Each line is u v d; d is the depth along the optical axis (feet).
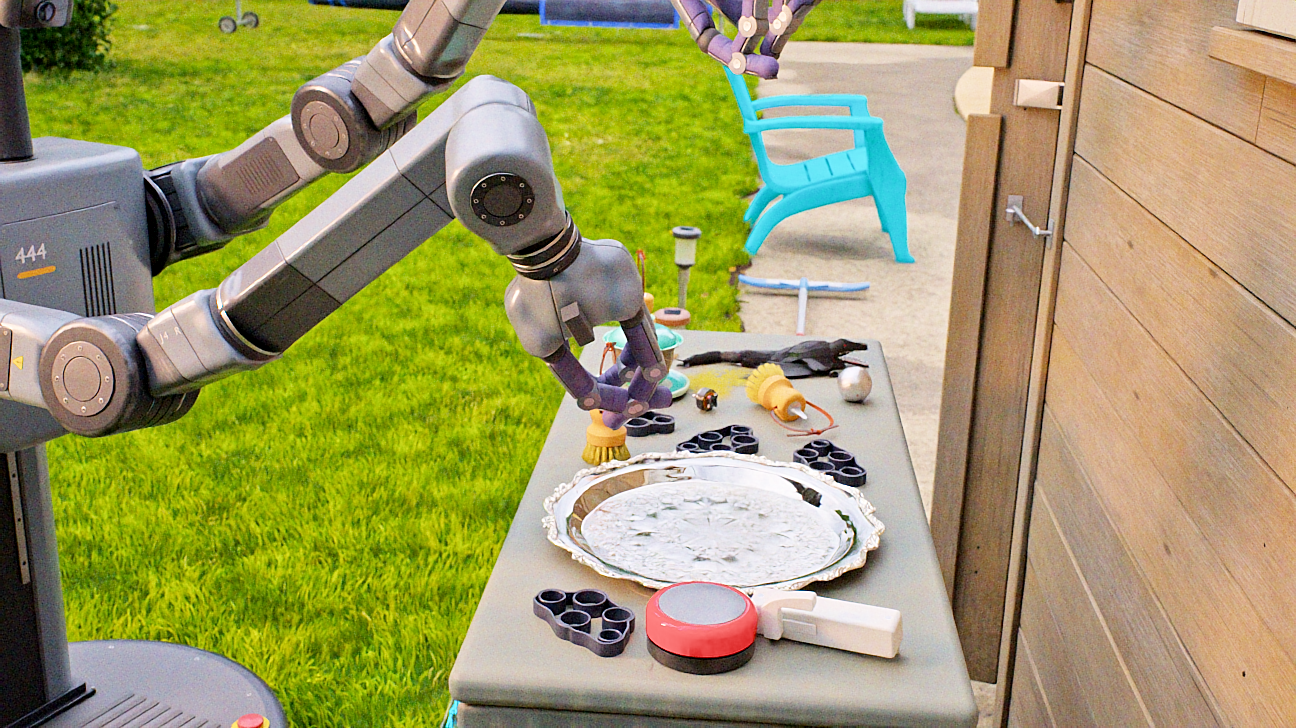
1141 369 5.085
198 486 10.475
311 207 19.786
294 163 5.130
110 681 6.419
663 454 4.883
